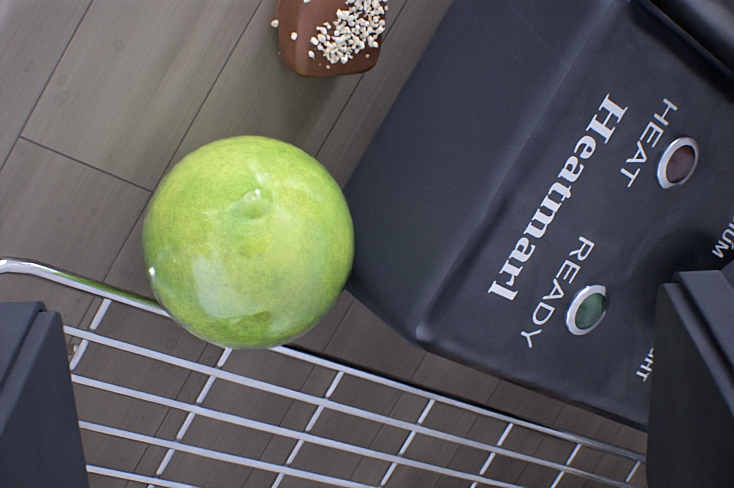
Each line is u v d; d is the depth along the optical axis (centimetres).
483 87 32.1
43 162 31.2
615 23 30.3
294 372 39.3
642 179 33.2
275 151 30.5
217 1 31.9
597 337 35.2
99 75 31.0
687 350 13.7
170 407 37.0
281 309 30.1
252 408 39.0
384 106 36.6
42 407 13.9
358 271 33.3
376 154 34.1
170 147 33.1
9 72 29.6
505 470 48.0
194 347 36.6
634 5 30.4
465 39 33.1
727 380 12.6
